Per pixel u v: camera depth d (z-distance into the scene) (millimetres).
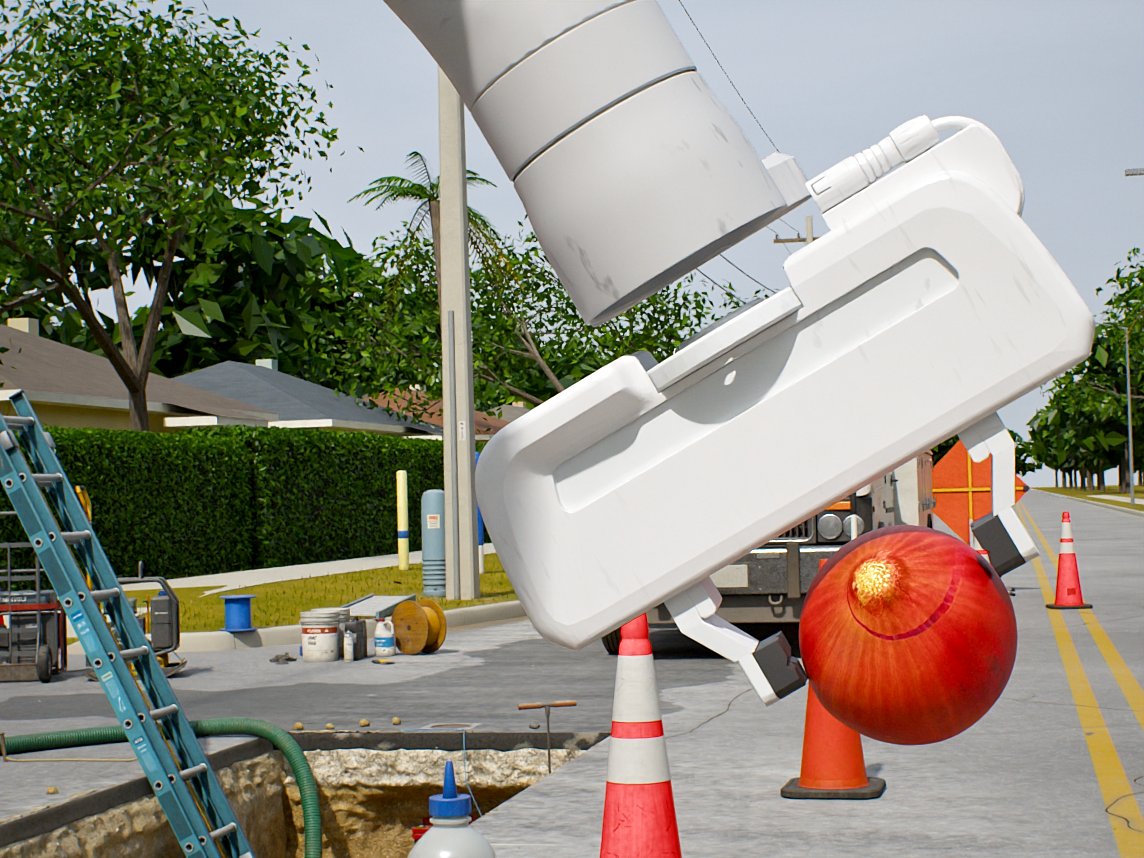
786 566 14093
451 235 21217
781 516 638
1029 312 621
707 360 626
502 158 647
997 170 633
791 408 635
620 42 625
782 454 637
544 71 623
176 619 14178
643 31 630
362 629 15438
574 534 650
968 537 22301
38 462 9658
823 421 634
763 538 641
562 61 622
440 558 21355
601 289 631
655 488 644
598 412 638
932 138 636
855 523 11257
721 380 641
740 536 641
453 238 21211
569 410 637
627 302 684
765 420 637
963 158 634
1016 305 621
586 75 621
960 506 22339
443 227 21237
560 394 639
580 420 639
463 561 21075
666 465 643
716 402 642
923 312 626
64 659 14643
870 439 632
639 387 640
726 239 685
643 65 626
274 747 10585
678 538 644
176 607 14184
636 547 646
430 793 10490
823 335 634
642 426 646
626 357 643
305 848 10136
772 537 641
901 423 630
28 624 14233
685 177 619
